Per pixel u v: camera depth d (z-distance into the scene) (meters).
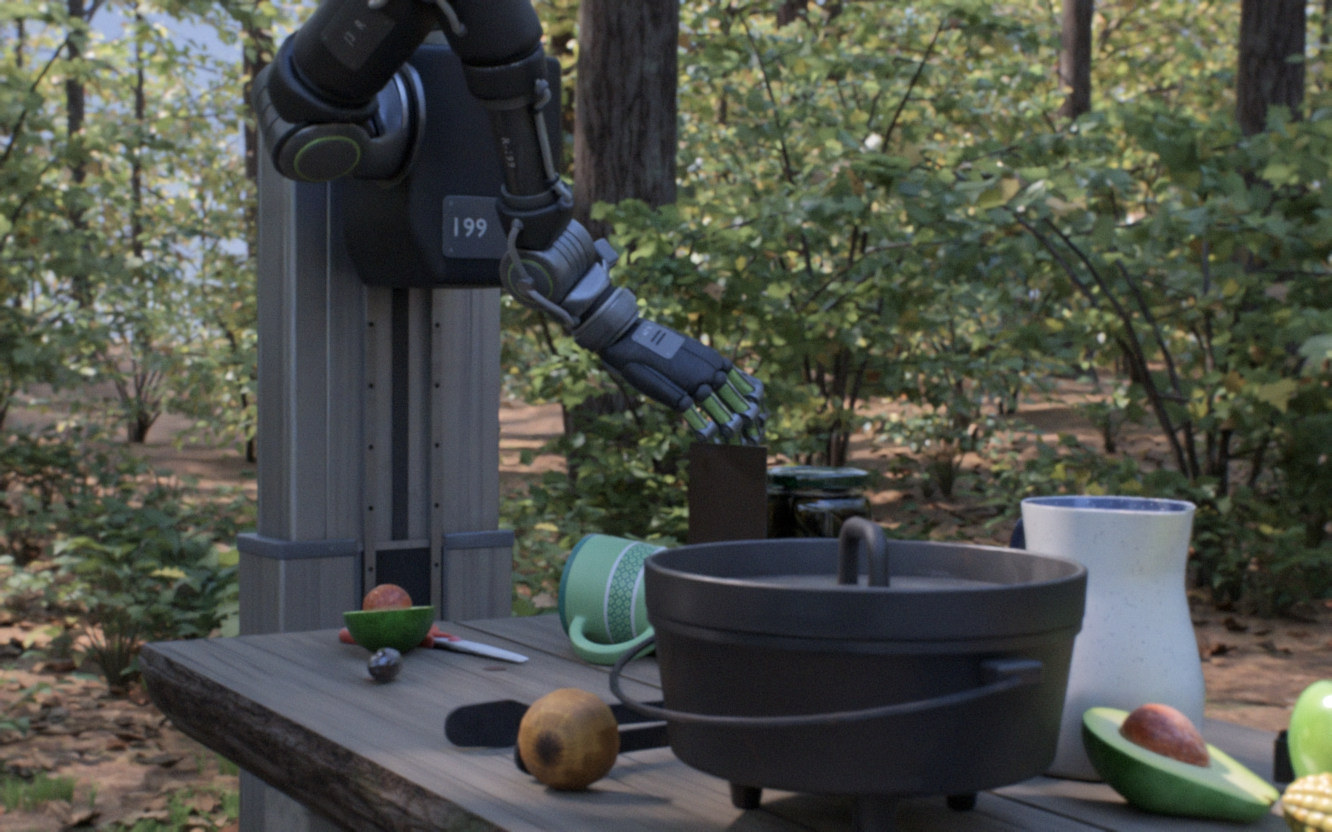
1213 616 7.110
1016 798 1.076
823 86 23.008
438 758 1.164
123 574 5.848
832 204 7.804
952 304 13.631
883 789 0.916
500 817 1.022
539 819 1.018
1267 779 1.128
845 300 9.080
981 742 0.924
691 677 0.956
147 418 16.392
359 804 1.178
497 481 2.011
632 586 1.514
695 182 15.541
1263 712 5.475
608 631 1.529
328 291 1.893
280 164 1.706
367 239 1.823
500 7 1.555
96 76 10.201
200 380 13.520
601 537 1.564
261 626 1.911
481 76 1.584
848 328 8.513
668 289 7.620
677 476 8.458
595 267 1.724
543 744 1.064
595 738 1.065
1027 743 0.943
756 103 11.456
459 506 1.986
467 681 1.425
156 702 1.577
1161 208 7.817
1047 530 1.132
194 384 13.380
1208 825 1.019
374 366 1.915
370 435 1.916
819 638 0.906
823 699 0.912
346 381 1.908
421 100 1.728
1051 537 1.131
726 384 1.715
